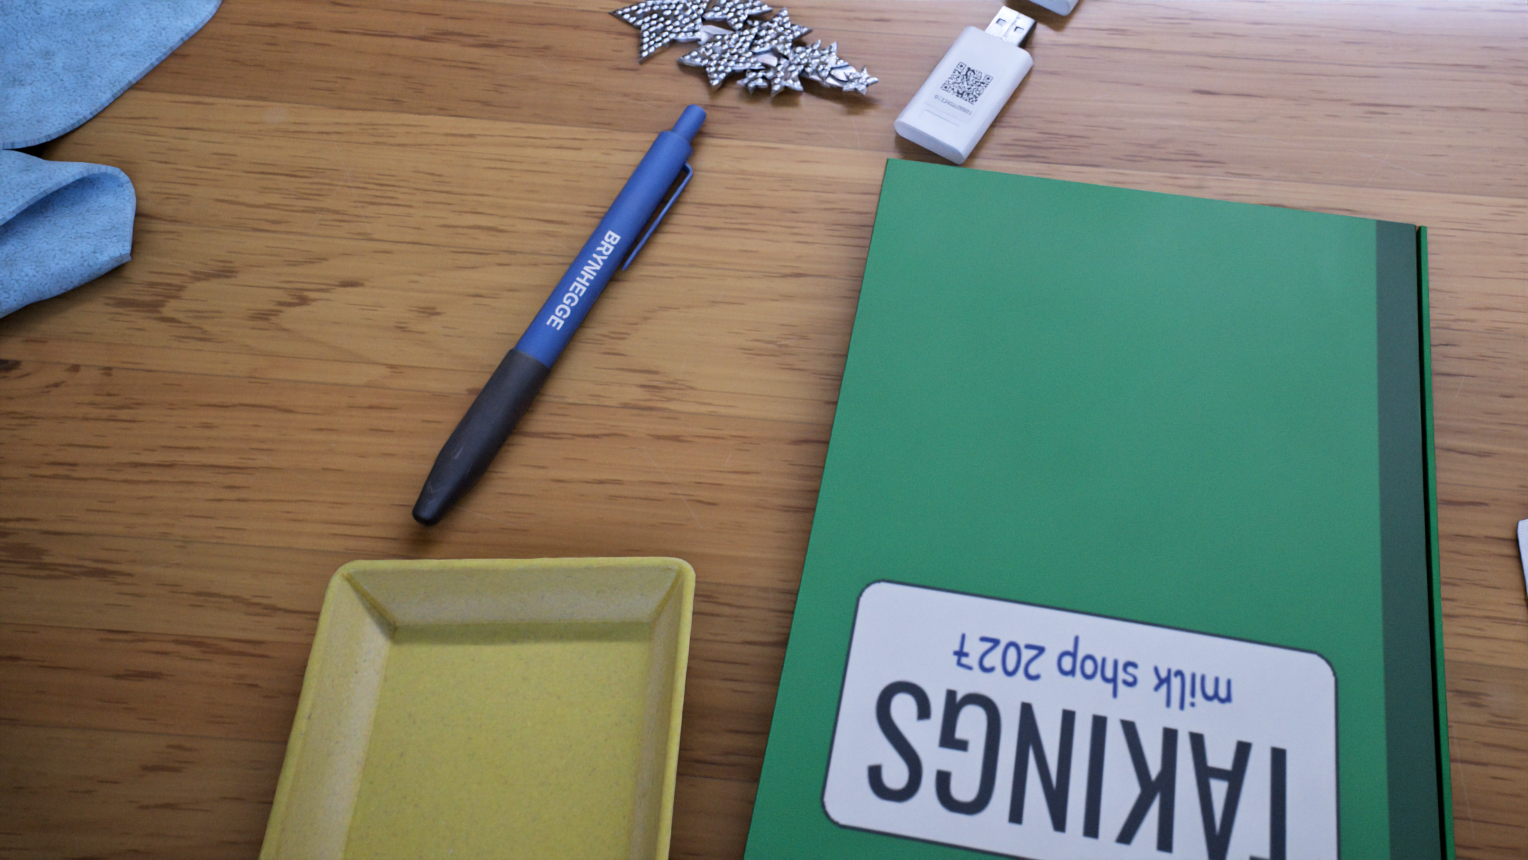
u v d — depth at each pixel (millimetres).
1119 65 418
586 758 315
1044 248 369
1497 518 346
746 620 335
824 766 304
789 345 372
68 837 314
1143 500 333
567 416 362
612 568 322
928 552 327
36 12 423
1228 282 363
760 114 410
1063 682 312
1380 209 391
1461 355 368
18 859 312
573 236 390
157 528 349
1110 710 309
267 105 413
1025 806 299
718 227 391
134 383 368
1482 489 350
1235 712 309
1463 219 390
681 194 396
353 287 382
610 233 377
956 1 431
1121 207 375
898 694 311
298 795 301
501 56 422
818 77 412
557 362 370
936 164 383
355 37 426
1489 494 349
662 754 304
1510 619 334
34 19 423
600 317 377
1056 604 321
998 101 404
